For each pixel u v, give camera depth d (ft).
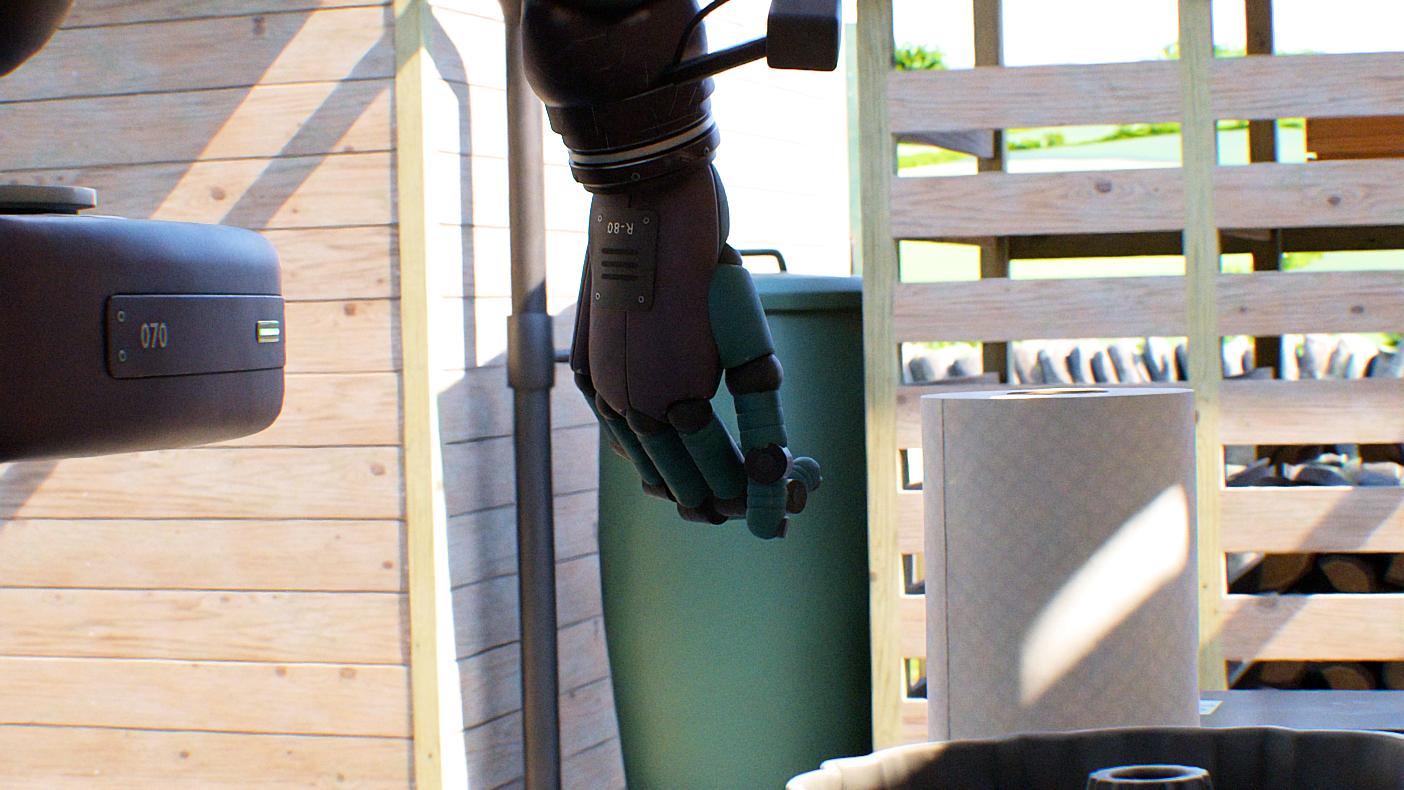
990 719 4.135
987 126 14.105
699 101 3.608
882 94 14.260
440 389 15.076
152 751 15.517
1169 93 13.829
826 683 14.967
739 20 20.352
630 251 3.652
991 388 14.133
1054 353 31.270
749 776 14.955
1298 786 3.698
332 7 15.079
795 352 14.955
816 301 15.005
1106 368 31.130
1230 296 13.766
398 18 14.955
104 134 15.505
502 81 16.018
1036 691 4.101
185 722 15.448
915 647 14.282
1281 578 14.019
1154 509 4.123
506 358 15.340
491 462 15.756
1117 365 31.130
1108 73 13.916
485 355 15.710
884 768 3.656
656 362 3.639
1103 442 4.089
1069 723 4.093
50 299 2.945
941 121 14.174
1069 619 4.090
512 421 16.062
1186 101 13.804
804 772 14.984
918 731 14.288
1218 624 13.822
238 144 15.260
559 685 16.680
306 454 15.186
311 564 15.196
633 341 3.659
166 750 15.491
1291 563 13.995
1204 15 13.766
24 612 15.741
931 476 4.231
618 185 3.622
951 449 4.175
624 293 3.663
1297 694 5.934
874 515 14.328
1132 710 4.107
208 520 15.378
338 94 15.076
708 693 14.944
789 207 21.477
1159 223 13.861
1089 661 4.091
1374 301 13.557
